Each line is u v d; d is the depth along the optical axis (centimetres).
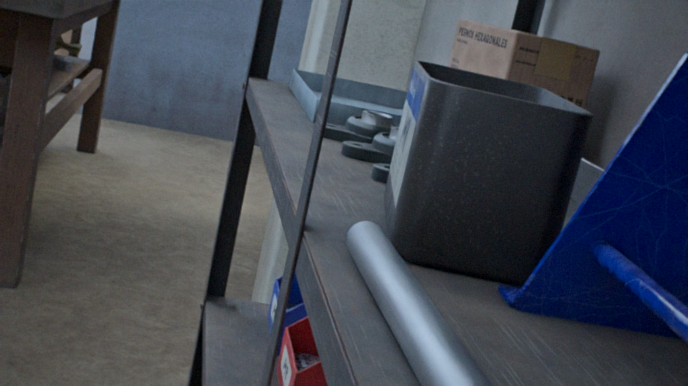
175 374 223.1
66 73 371.8
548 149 55.8
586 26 132.1
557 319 53.2
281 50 528.7
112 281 275.0
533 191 56.4
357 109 108.5
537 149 55.8
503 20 168.6
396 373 40.3
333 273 52.6
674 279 53.6
